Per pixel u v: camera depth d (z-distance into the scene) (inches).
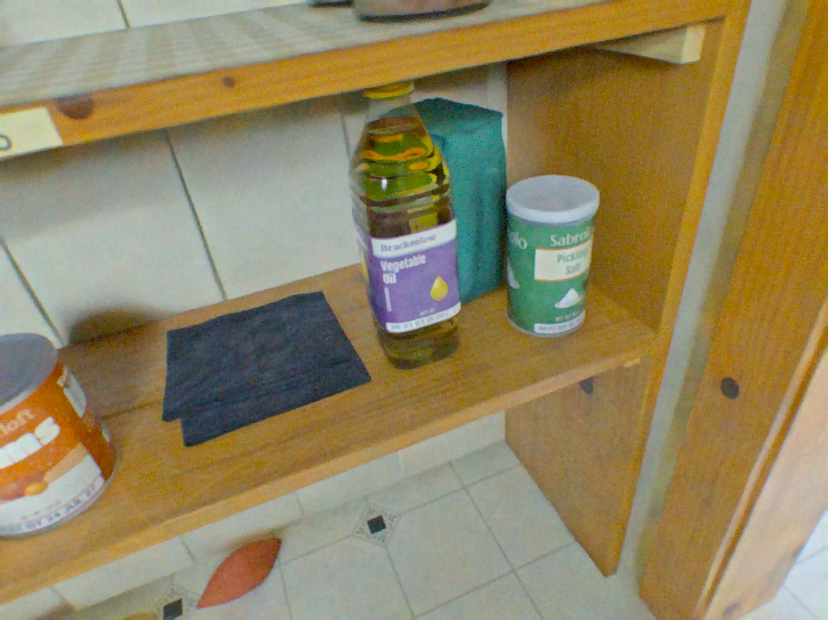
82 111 9.97
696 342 21.40
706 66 15.56
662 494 26.56
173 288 24.76
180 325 24.47
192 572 34.36
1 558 15.54
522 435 36.85
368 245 17.55
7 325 22.82
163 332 24.14
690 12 13.84
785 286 16.41
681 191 17.76
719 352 19.62
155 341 23.63
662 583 27.78
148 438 18.87
